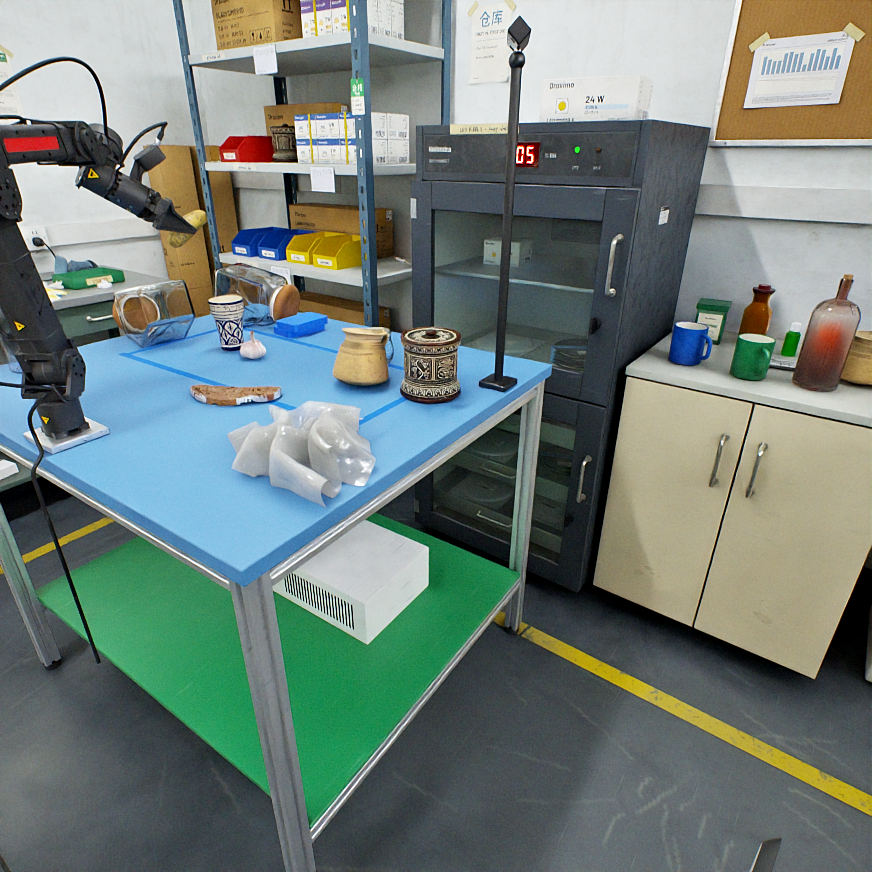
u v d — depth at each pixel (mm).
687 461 1415
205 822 1171
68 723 1372
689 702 1432
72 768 1272
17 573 1383
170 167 2500
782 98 1444
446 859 1111
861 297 1502
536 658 1554
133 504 776
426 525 2007
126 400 1100
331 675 1221
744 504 1368
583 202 1294
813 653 1397
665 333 1730
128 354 1348
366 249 1833
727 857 1116
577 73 1718
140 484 823
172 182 2524
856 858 1116
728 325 1716
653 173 1266
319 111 2115
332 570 1340
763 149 1515
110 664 1530
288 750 846
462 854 1119
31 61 2173
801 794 1227
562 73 1743
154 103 2563
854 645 1600
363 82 1630
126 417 1030
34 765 1278
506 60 1826
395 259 2202
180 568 1532
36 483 878
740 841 1143
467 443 1068
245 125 2622
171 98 2615
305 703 1159
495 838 1146
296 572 1358
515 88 941
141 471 856
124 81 2444
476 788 1236
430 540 1648
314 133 1910
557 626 1660
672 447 1425
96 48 2330
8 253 791
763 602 1426
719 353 1517
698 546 1477
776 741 1338
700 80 1543
